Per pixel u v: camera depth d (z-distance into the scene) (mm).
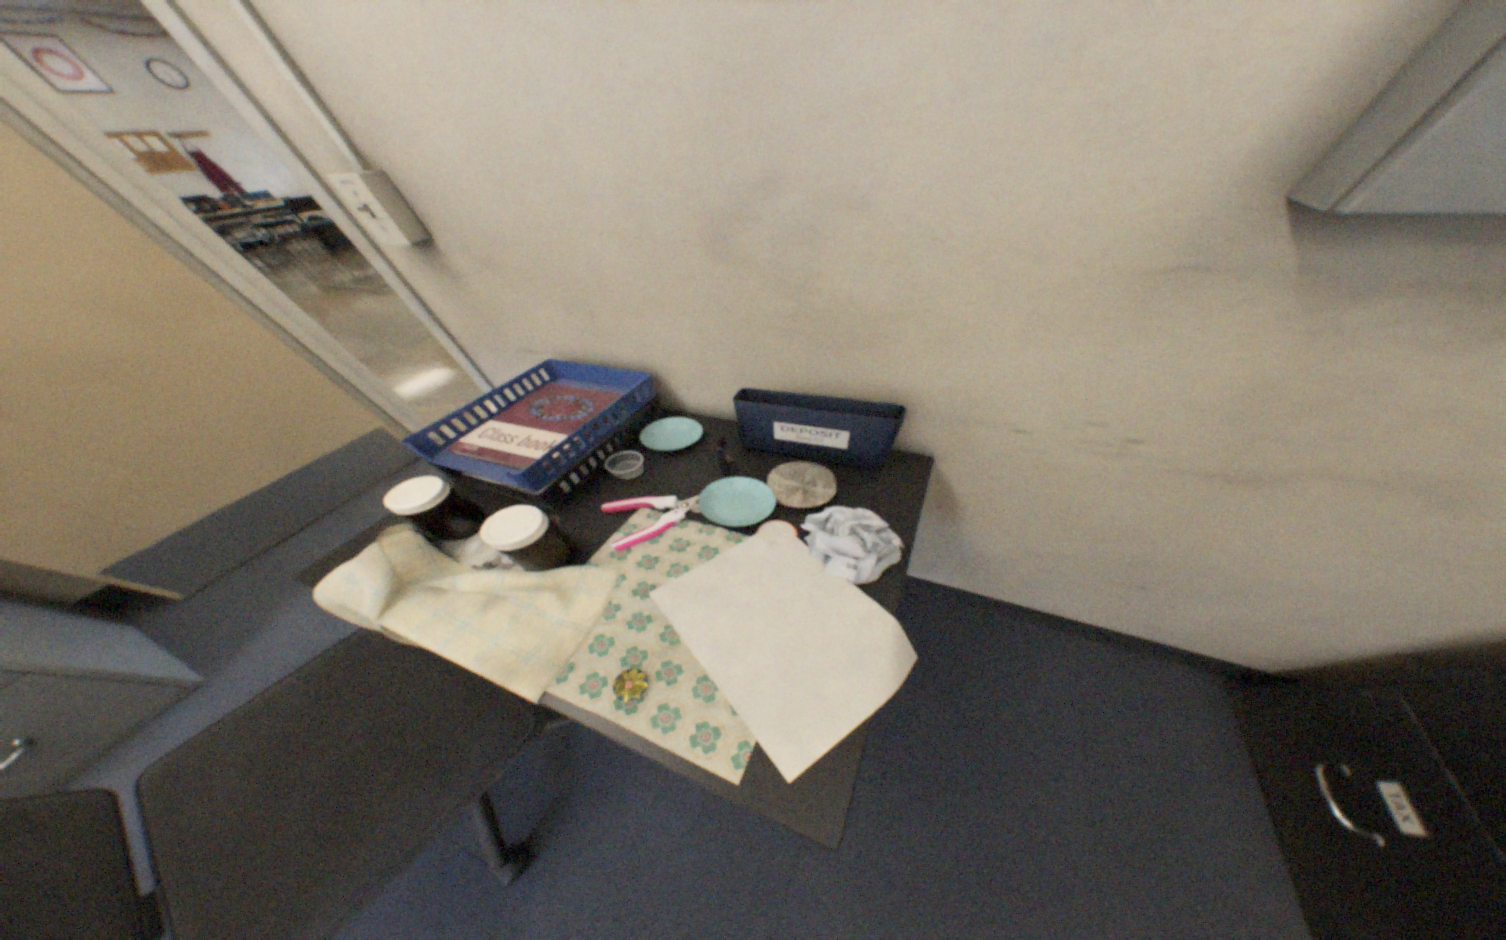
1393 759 660
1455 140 237
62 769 960
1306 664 837
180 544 1302
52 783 956
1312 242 348
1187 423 514
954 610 1158
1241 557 664
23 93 903
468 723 652
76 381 1051
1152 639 972
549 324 806
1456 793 588
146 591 1271
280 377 1384
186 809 587
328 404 1521
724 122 427
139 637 1229
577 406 772
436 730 649
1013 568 933
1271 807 797
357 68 519
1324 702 774
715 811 855
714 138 442
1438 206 258
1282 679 909
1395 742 665
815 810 361
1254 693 900
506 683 460
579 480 709
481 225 659
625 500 657
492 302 813
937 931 712
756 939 718
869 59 352
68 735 952
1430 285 344
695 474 715
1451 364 380
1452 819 583
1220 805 812
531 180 562
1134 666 1017
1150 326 441
